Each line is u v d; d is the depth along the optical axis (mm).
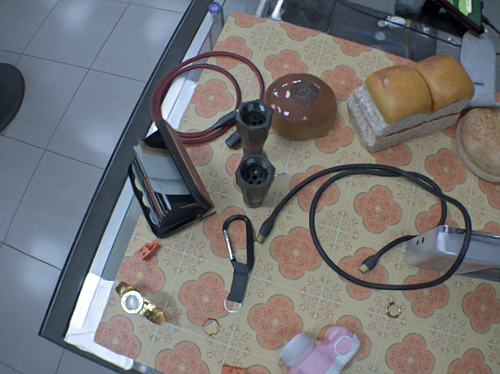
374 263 413
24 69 1669
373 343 396
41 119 1573
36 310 1306
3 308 1305
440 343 393
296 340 360
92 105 1589
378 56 520
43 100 1605
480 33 515
